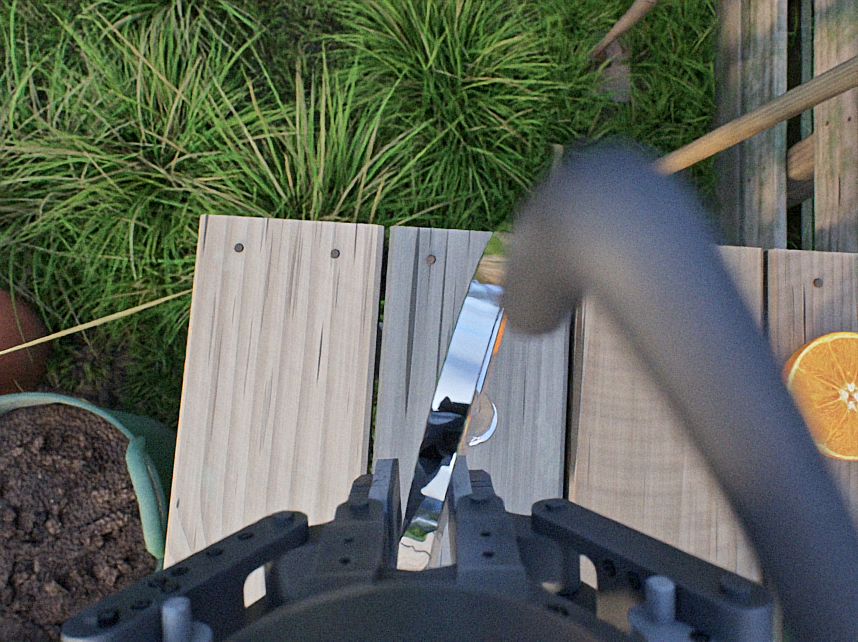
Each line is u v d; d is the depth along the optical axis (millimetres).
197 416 391
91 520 932
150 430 1030
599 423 391
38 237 1125
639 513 385
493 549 127
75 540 923
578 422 391
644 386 394
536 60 1248
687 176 1181
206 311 398
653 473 388
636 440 390
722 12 1182
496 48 1144
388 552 170
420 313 399
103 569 915
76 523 928
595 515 153
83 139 1144
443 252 403
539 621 72
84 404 888
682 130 1171
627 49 1242
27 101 1189
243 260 402
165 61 1227
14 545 924
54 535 923
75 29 1254
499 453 389
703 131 1217
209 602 132
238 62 1255
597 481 387
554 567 154
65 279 1193
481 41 1184
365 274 401
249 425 390
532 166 1195
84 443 938
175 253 1145
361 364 395
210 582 132
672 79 1215
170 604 122
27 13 1270
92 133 1154
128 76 1234
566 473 400
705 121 1167
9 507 935
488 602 73
